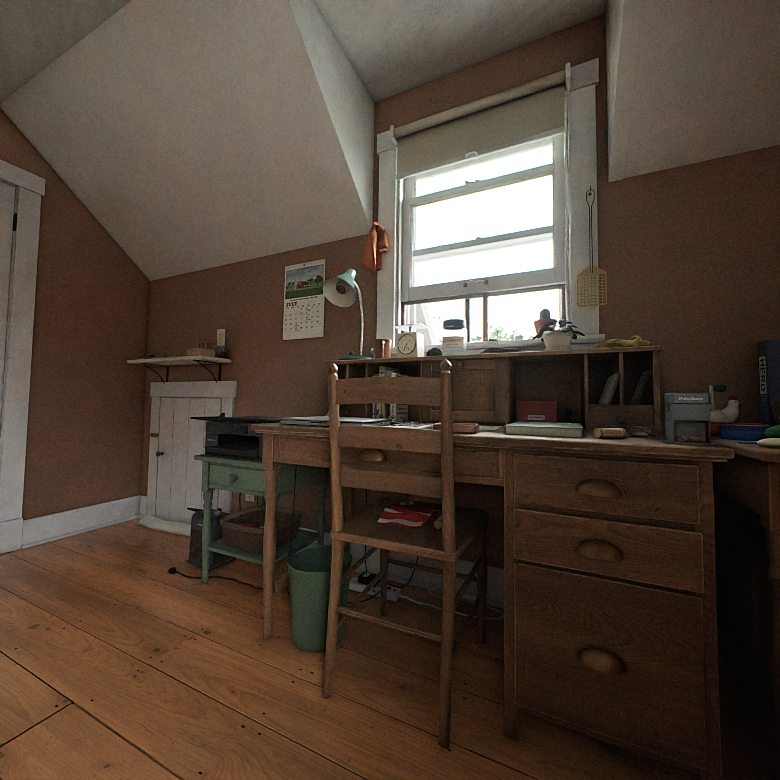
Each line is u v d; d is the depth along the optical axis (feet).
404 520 3.673
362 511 4.093
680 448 2.436
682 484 2.487
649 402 3.805
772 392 3.560
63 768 2.632
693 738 2.397
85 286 7.413
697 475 2.455
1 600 4.799
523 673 2.857
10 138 6.409
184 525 7.257
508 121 5.008
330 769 2.646
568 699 2.716
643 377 3.781
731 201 4.028
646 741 2.503
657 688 2.491
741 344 3.932
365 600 4.864
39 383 6.741
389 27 4.884
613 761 2.733
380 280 5.833
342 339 6.162
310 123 5.053
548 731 2.977
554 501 2.822
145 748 2.788
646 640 2.531
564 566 2.736
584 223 4.598
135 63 5.132
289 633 4.196
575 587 2.732
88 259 7.465
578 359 4.395
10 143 6.408
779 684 2.342
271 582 4.111
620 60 3.756
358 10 4.678
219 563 5.805
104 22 4.865
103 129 6.032
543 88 4.776
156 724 2.997
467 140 5.249
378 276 5.853
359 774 2.617
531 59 5.038
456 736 2.921
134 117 5.724
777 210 3.859
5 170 6.295
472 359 4.452
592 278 4.529
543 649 2.805
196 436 7.537
